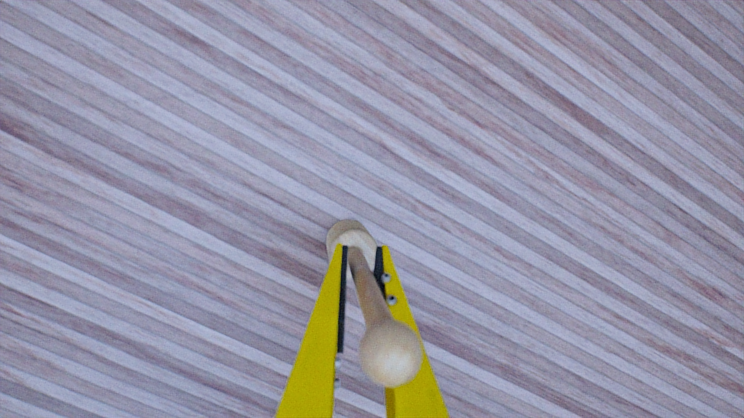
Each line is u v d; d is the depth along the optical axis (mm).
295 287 177
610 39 183
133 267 166
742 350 219
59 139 155
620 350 207
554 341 201
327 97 168
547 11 177
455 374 195
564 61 182
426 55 172
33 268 160
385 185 177
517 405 202
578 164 189
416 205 180
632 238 199
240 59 161
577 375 205
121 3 152
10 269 159
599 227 196
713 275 210
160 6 154
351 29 166
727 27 191
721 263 209
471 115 178
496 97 179
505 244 189
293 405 80
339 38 166
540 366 201
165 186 164
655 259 203
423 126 176
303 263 176
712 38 191
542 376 202
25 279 160
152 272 167
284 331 179
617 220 197
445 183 181
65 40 151
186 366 175
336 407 188
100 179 160
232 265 172
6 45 148
